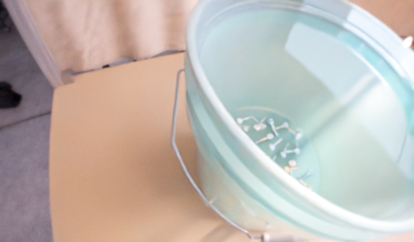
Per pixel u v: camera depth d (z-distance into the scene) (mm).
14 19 280
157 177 369
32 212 993
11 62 1650
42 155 1197
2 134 1235
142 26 448
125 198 343
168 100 462
